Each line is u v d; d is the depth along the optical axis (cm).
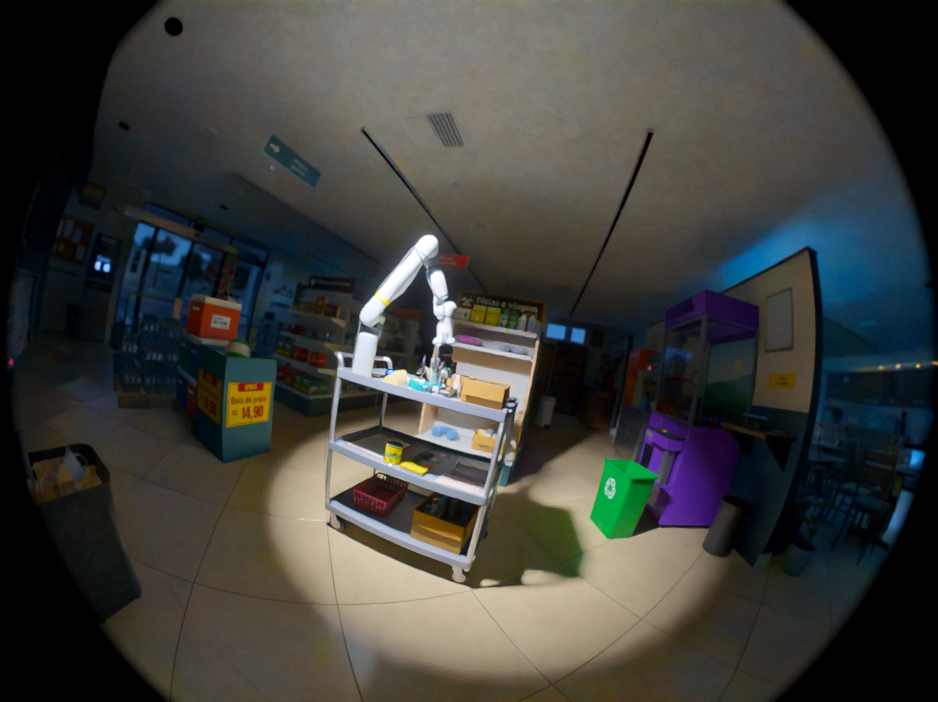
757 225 153.6
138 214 213.4
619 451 352.1
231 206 332.4
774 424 116.8
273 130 169.2
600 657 55.0
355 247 515.0
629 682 38.4
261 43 70.9
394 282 123.1
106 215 147.8
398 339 531.0
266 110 140.4
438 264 131.5
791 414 100.9
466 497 102.4
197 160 185.5
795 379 102.8
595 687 40.2
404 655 55.0
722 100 72.7
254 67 89.9
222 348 163.0
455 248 438.0
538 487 237.0
